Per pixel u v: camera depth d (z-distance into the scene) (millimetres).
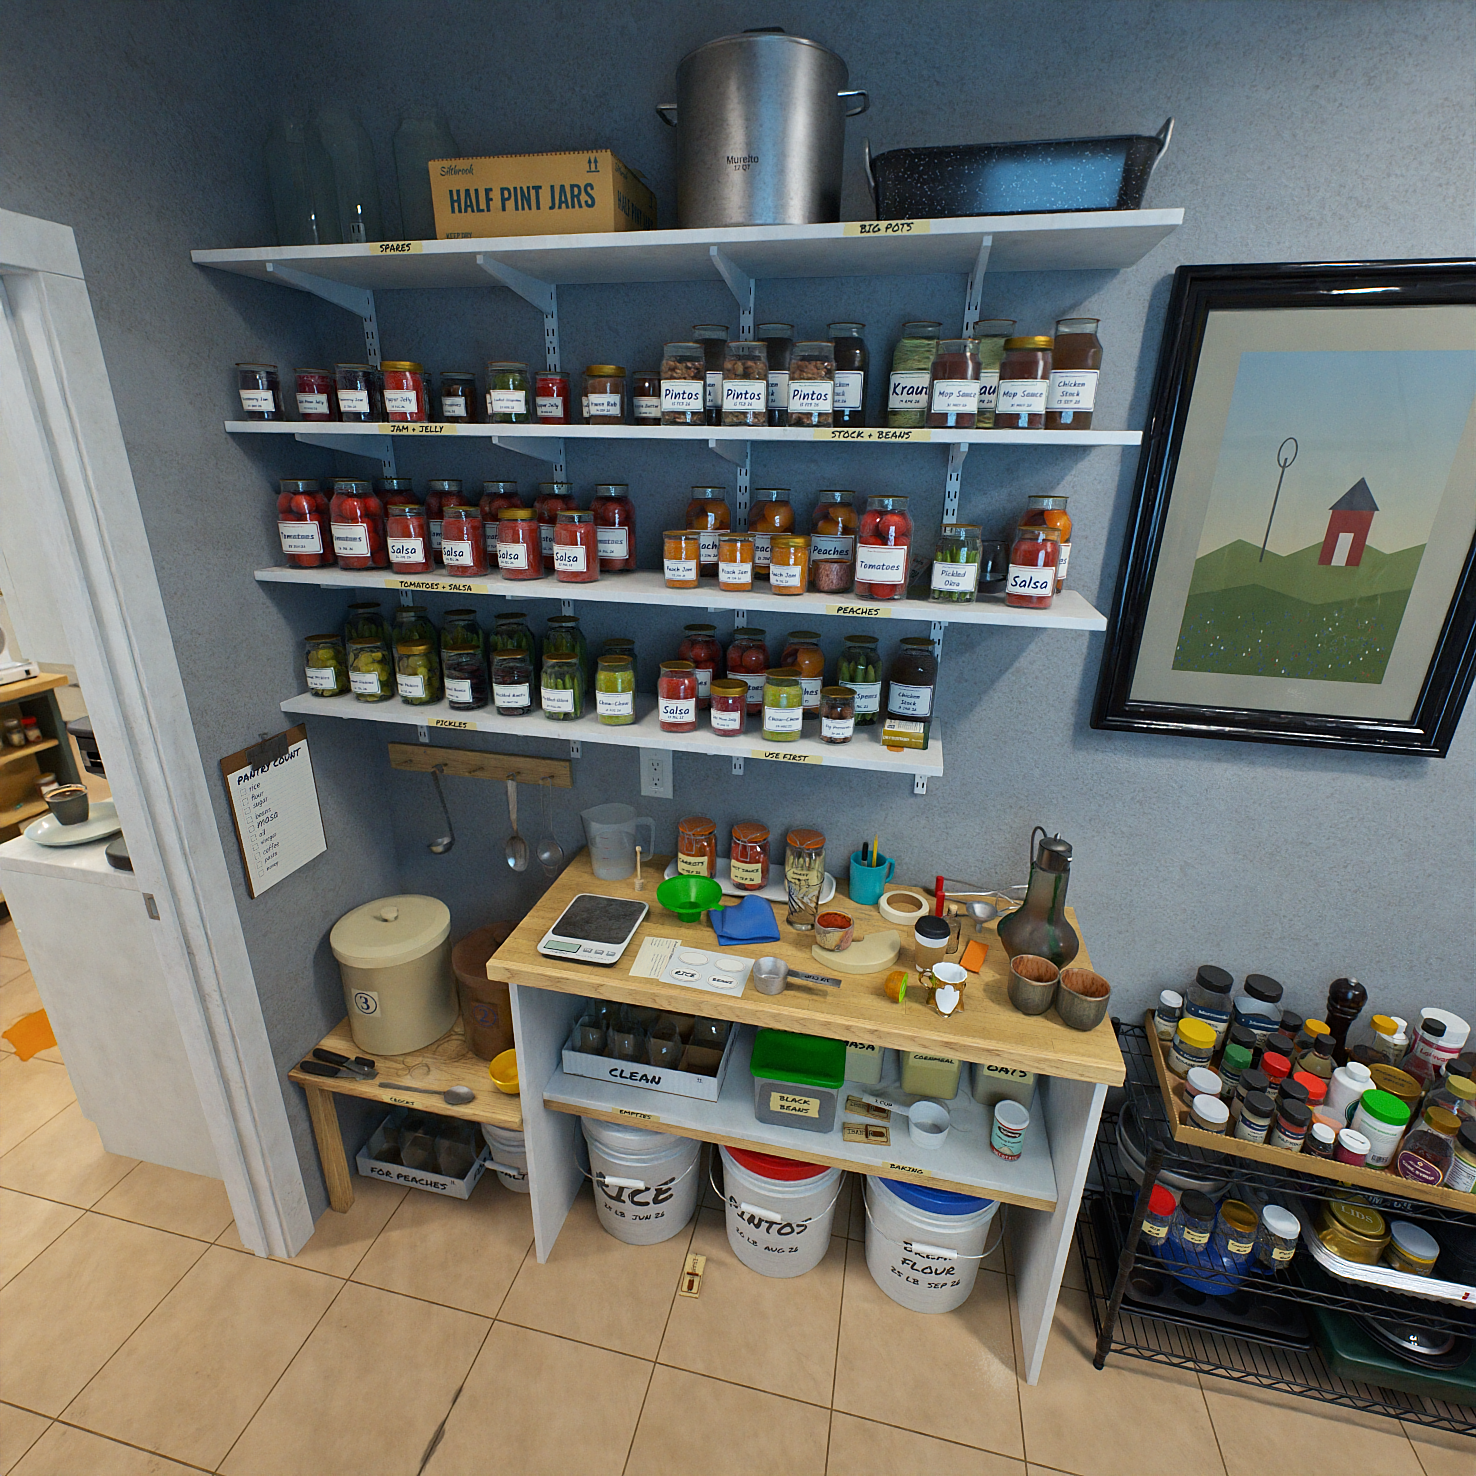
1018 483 1472
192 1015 1610
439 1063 1832
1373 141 1200
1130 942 1735
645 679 1781
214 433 1460
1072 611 1303
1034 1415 1579
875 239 1157
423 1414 1564
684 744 1489
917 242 1170
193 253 1377
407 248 1292
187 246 1373
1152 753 1585
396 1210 1978
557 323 1556
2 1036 2528
